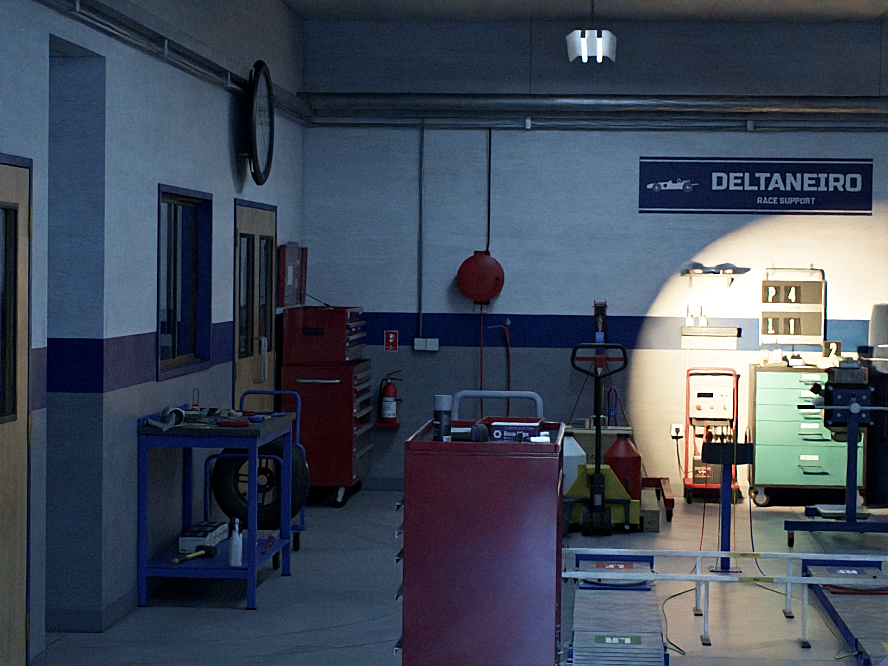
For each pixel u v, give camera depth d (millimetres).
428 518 6499
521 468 6473
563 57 15388
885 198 15245
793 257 15308
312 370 14369
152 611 10051
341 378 14356
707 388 15255
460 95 15111
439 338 15521
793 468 14765
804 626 9387
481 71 15436
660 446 15424
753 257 15330
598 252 15413
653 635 9170
